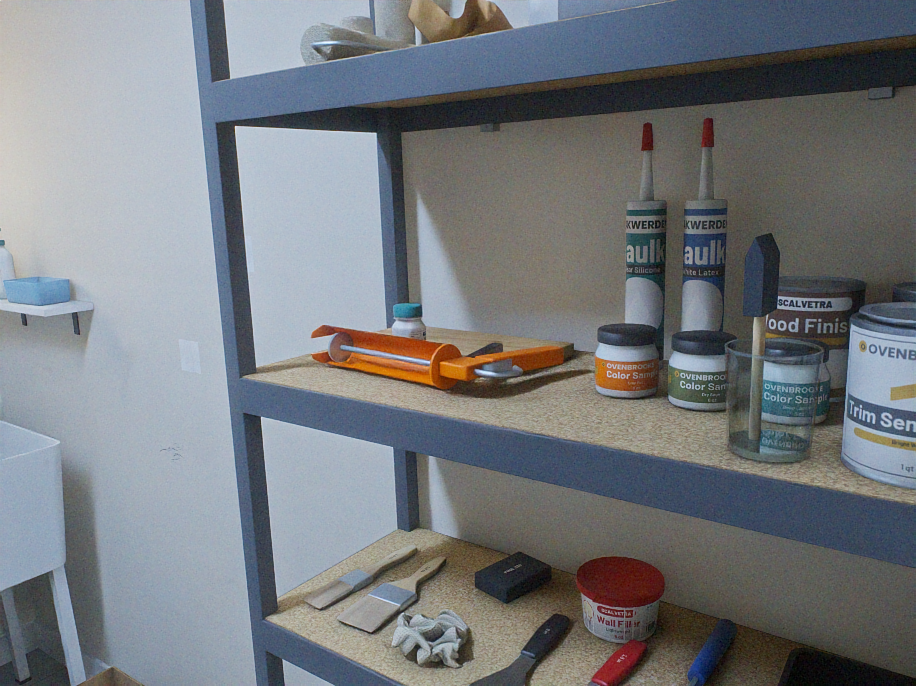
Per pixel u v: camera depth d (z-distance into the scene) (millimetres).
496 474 1267
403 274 1273
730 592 1057
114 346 1931
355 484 1481
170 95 1607
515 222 1156
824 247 906
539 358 936
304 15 1337
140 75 1657
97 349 1986
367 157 1310
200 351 1711
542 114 1075
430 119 1193
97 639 2305
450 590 1152
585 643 1008
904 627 930
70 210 1939
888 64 819
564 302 1131
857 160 869
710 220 891
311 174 1399
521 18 1088
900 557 570
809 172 901
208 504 1805
